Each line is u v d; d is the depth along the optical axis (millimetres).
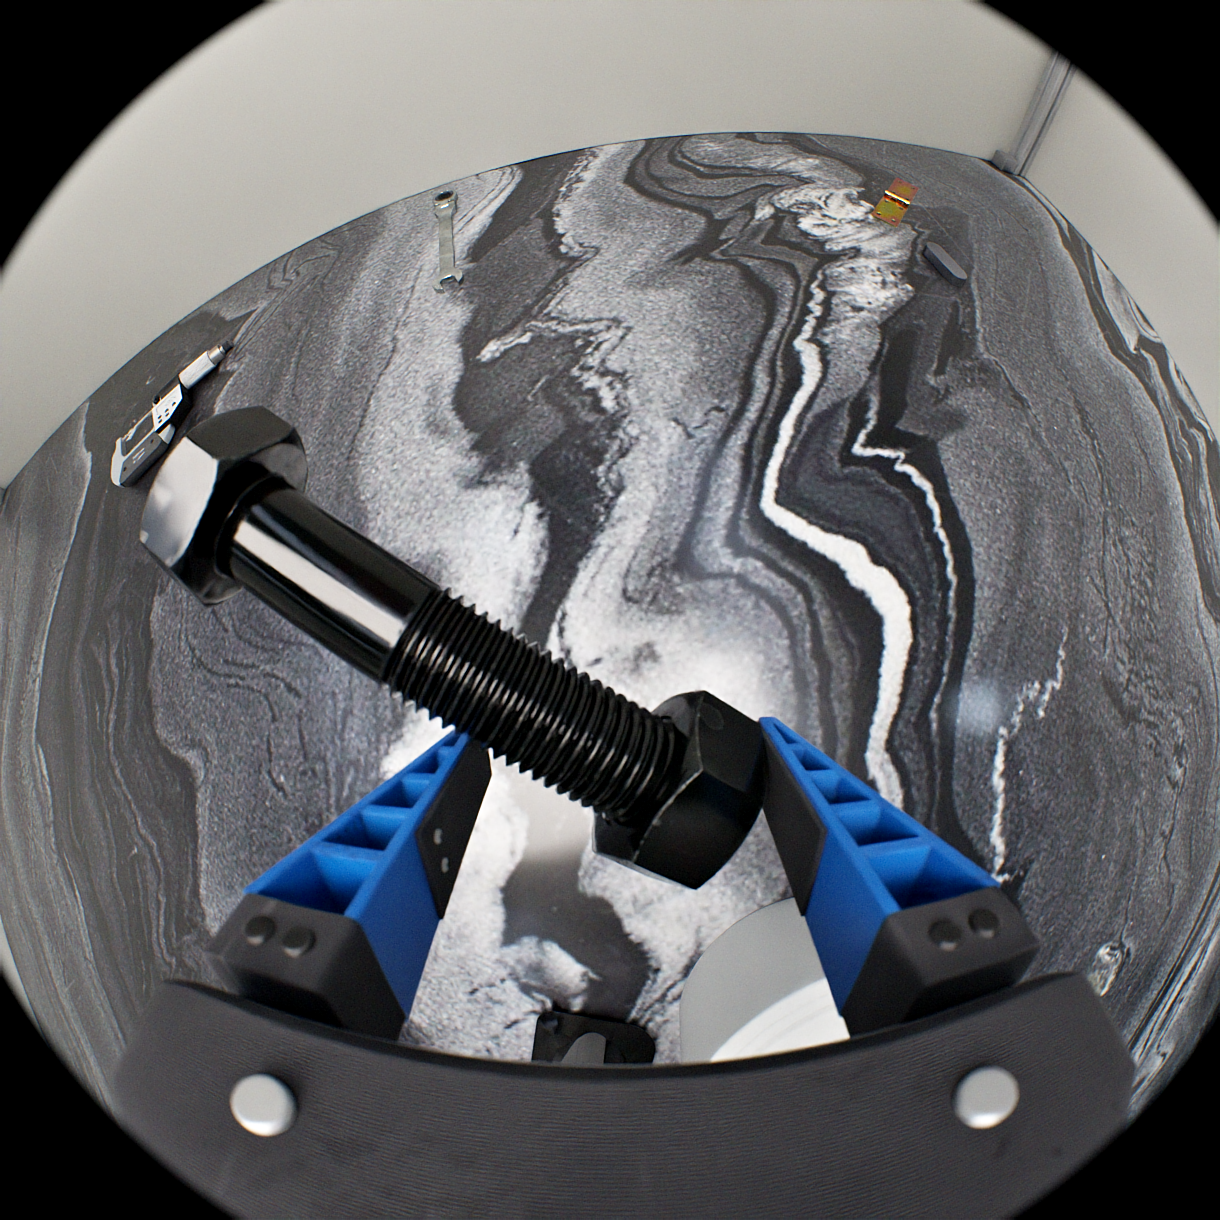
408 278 385
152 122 163
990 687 279
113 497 370
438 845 78
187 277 376
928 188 391
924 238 368
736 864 270
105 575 348
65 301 273
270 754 299
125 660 325
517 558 316
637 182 398
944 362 332
